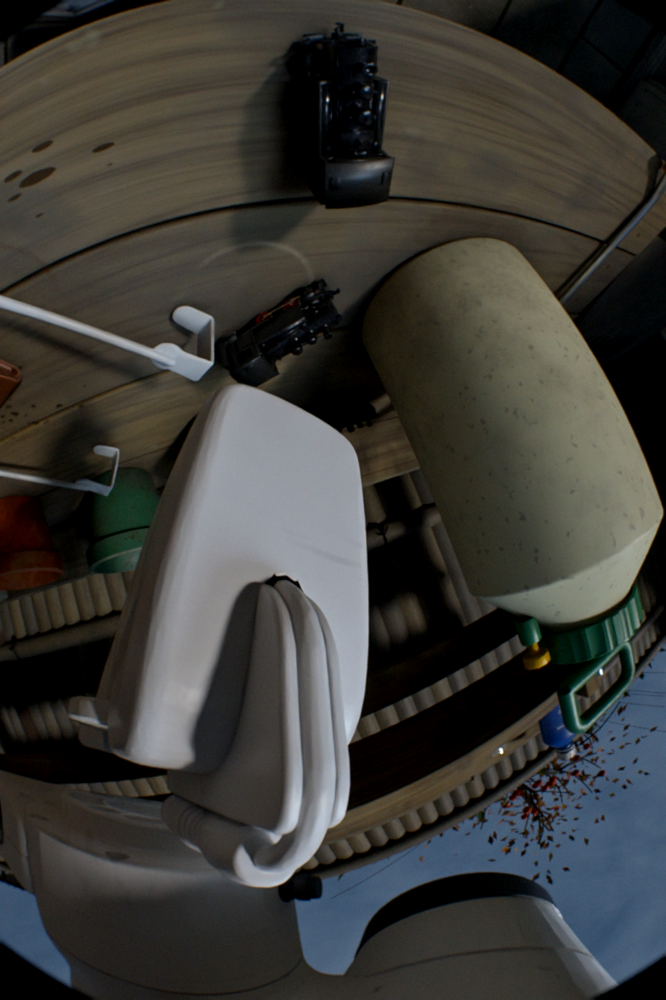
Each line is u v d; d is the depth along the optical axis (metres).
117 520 0.338
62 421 0.241
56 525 0.423
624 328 0.508
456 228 0.206
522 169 0.150
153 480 0.441
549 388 0.188
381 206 0.174
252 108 0.088
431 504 0.776
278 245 0.183
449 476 0.240
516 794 1.946
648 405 1.096
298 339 0.234
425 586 0.725
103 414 0.265
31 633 0.534
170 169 0.105
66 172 0.075
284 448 0.062
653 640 0.803
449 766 0.303
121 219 0.118
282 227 0.170
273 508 0.053
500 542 0.211
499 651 0.715
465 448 0.221
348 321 0.288
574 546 0.178
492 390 0.203
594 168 0.140
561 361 0.189
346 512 0.064
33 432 0.228
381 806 0.280
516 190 0.171
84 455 0.306
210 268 0.180
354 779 0.335
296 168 0.132
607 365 1.041
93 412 0.255
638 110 0.331
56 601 0.573
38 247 0.102
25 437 0.229
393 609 0.701
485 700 0.416
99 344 0.192
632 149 0.108
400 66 0.076
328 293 0.230
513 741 0.453
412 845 0.531
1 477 0.253
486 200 0.180
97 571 0.360
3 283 0.104
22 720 0.455
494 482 0.209
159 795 0.353
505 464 0.202
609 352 0.643
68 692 0.522
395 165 0.143
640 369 1.094
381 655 0.672
